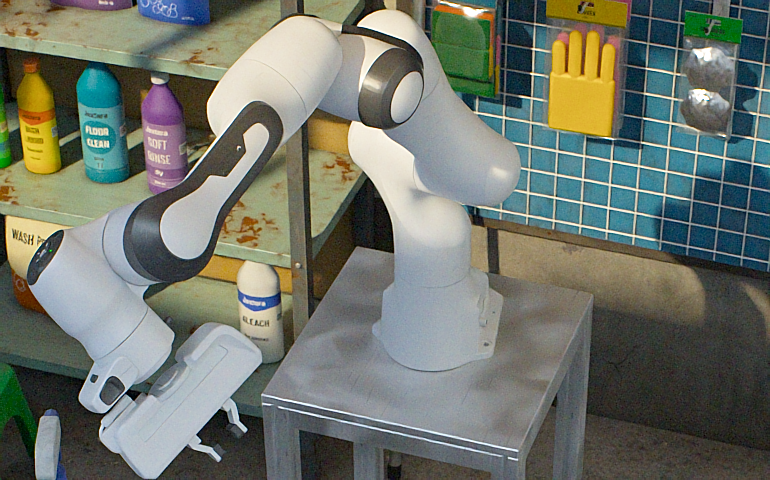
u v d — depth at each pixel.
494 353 3.064
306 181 3.473
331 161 3.801
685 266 3.802
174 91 3.832
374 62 2.483
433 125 2.712
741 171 3.582
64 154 3.795
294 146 3.414
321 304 3.138
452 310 2.982
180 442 2.351
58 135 3.844
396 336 3.026
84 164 3.727
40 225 3.865
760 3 3.360
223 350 2.364
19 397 3.744
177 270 2.234
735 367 3.920
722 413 4.001
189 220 2.229
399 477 3.918
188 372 2.338
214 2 3.521
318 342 3.067
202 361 2.351
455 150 2.758
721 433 4.033
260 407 3.824
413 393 2.986
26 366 3.925
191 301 4.059
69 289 2.239
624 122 3.582
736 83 3.471
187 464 3.935
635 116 3.561
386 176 2.850
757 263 3.697
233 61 3.368
